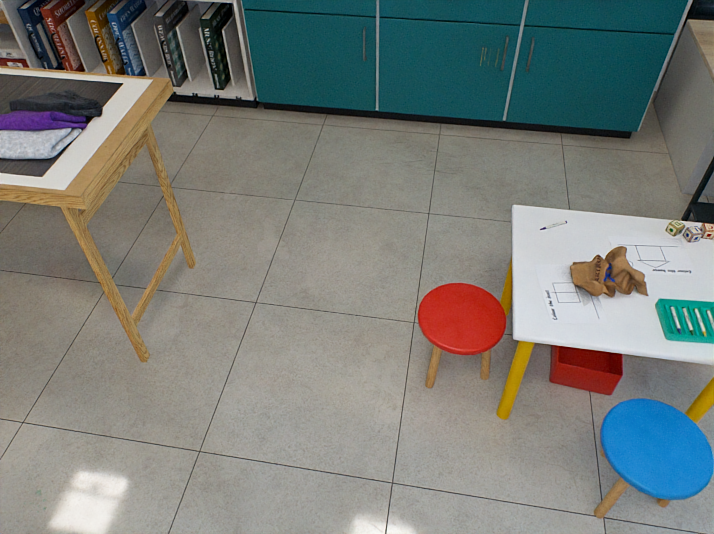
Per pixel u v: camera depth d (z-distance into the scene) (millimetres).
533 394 1904
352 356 2018
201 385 1950
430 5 2496
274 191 2639
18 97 1705
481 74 2683
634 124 2732
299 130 2969
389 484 1708
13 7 2937
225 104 3133
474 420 1844
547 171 2703
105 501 1689
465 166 2740
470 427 1828
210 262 2341
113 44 3063
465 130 2942
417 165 2752
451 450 1777
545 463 1743
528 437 1801
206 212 2549
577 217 1780
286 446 1795
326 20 2624
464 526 1623
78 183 1429
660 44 2449
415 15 2538
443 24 2546
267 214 2533
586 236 1723
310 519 1644
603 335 1476
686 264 1637
